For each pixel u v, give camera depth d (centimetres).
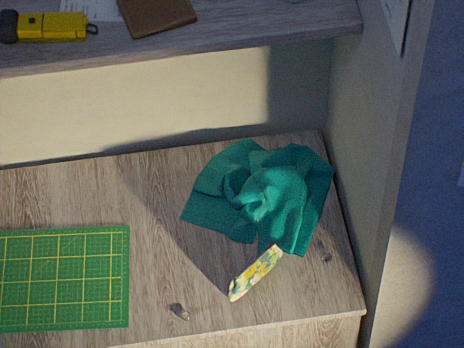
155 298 210.4
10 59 181.2
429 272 199.0
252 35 183.5
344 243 216.7
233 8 187.0
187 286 211.8
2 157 227.3
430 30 147.0
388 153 179.8
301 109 229.6
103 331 206.6
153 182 225.7
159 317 208.1
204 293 210.9
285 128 233.9
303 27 184.3
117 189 224.8
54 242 217.6
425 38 149.0
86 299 210.2
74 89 214.1
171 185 225.2
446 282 202.9
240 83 220.1
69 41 182.8
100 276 213.0
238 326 206.8
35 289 211.6
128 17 183.7
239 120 229.4
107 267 214.2
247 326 206.8
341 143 219.5
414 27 153.8
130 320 207.9
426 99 158.7
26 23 181.8
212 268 214.0
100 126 224.1
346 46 201.9
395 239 188.1
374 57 180.6
